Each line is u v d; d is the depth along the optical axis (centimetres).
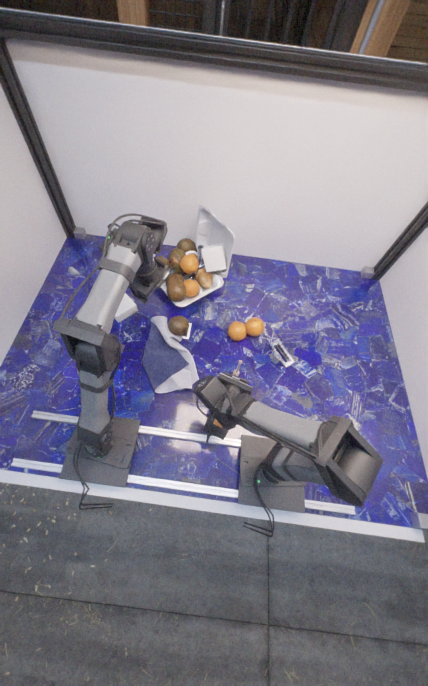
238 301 115.4
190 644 131.0
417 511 82.4
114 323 106.8
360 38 90.8
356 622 138.3
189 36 69.1
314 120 81.8
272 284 121.0
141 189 106.8
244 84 76.8
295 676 128.1
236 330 101.0
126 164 99.4
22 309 103.3
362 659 132.1
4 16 68.3
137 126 88.7
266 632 134.6
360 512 81.4
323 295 119.7
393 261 116.1
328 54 68.9
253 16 332.8
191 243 120.4
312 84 75.1
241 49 68.2
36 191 102.1
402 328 107.0
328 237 114.7
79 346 57.2
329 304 117.6
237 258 127.1
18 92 82.2
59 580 139.1
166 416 91.2
